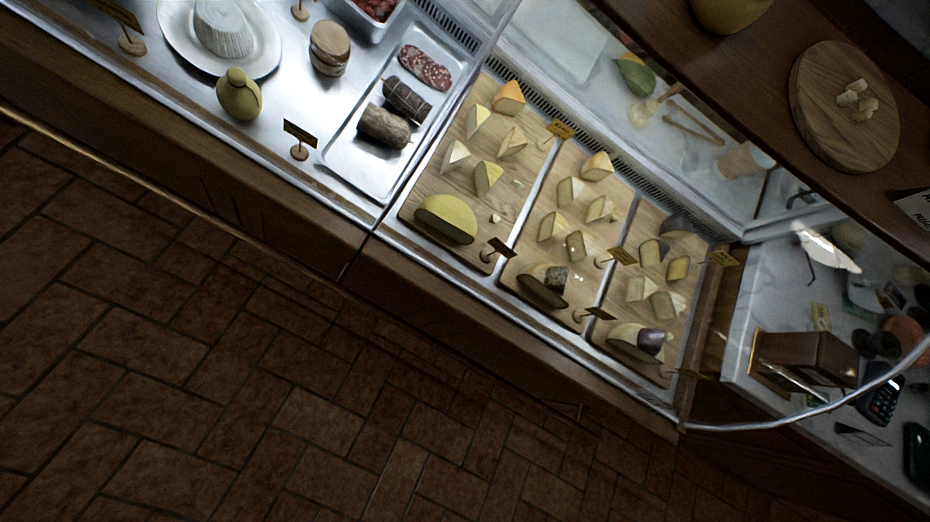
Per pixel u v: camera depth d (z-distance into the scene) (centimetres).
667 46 68.6
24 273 135.6
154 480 137.2
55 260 138.5
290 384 155.8
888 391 130.8
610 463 203.9
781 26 80.8
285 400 154.3
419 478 167.8
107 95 79.0
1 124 141.1
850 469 138.2
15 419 129.4
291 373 156.5
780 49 79.6
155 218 149.9
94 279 140.8
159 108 81.6
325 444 156.6
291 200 87.3
